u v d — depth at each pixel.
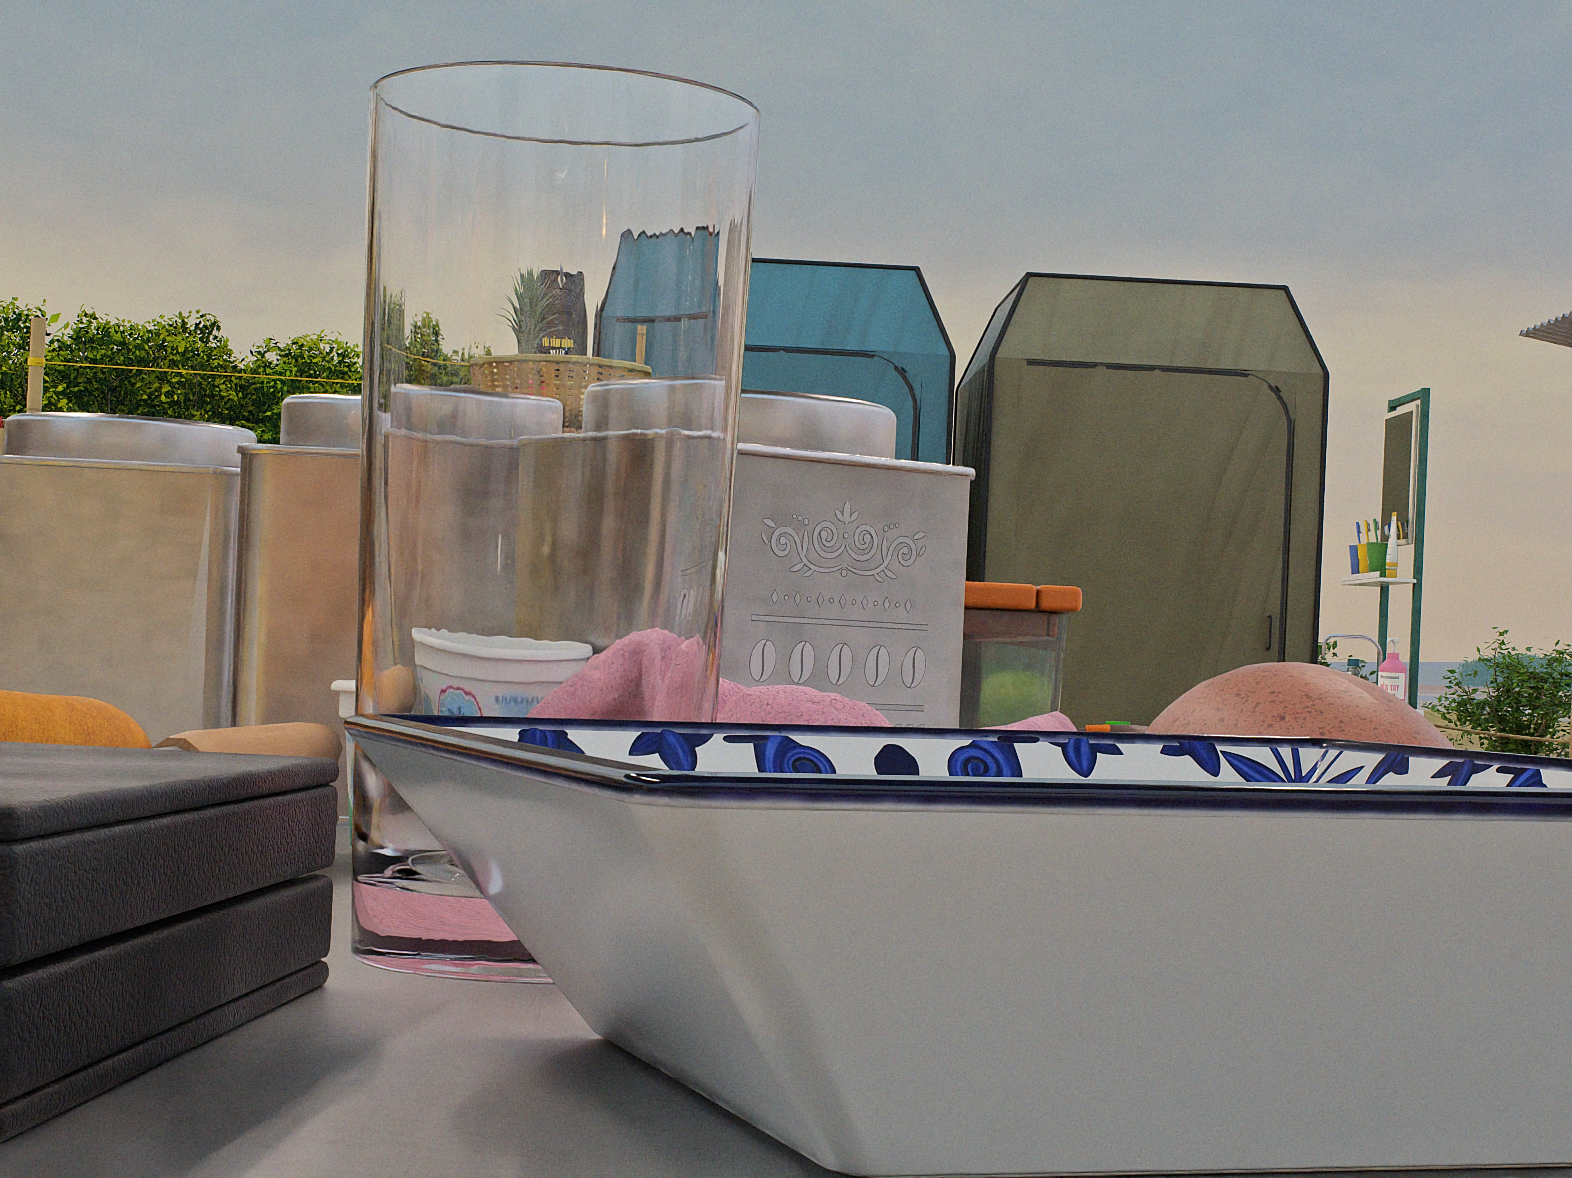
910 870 0.257
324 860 0.420
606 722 0.413
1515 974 0.288
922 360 8.599
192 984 0.350
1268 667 0.488
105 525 0.912
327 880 0.424
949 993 0.269
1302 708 0.471
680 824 0.248
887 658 0.739
